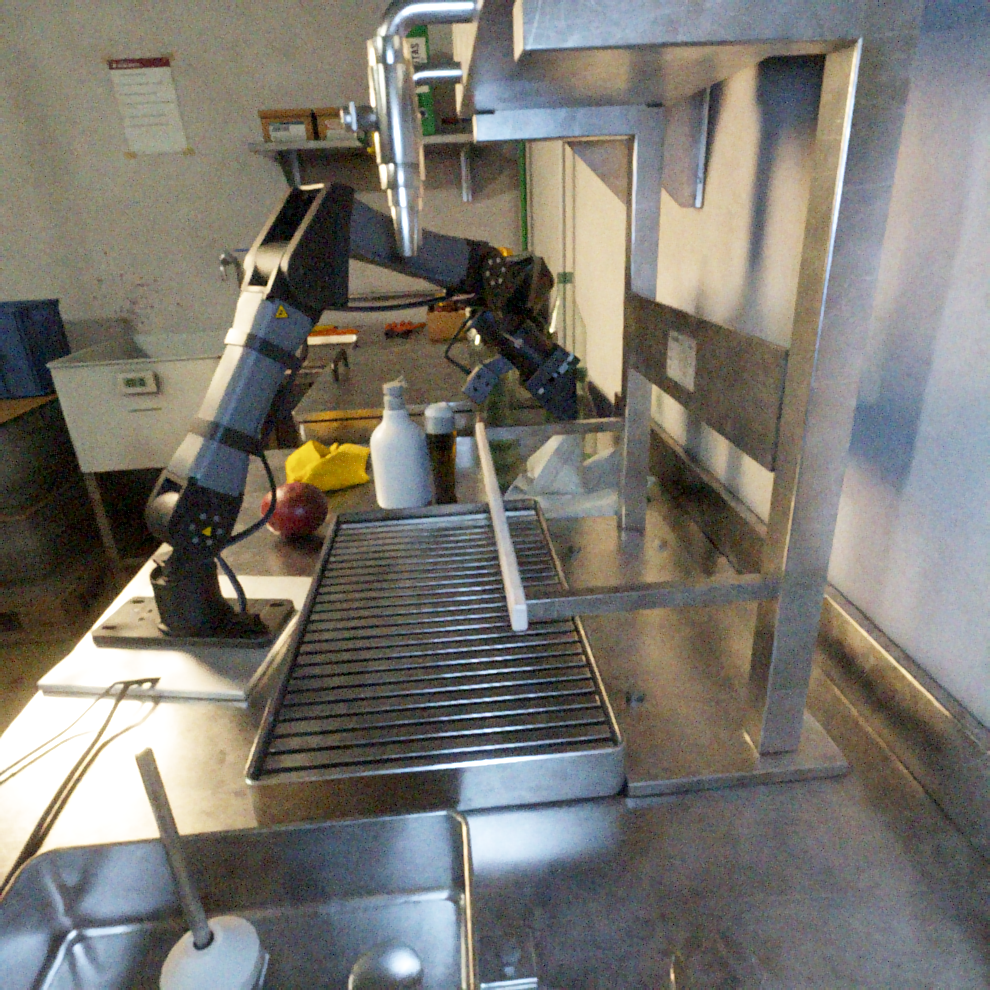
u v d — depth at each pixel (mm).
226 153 2447
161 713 570
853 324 364
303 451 1097
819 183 352
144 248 2545
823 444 390
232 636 639
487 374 873
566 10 298
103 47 2295
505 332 858
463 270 784
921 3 308
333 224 637
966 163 404
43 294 2579
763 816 446
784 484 413
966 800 421
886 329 488
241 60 2341
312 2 2294
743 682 554
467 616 629
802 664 451
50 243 2513
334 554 762
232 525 652
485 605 646
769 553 440
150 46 2305
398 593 674
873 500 518
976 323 405
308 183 2506
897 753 486
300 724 503
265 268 640
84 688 597
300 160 2474
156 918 383
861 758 489
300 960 361
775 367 410
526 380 901
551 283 912
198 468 615
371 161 2495
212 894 380
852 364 373
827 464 395
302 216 683
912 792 459
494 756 464
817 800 456
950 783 434
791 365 395
